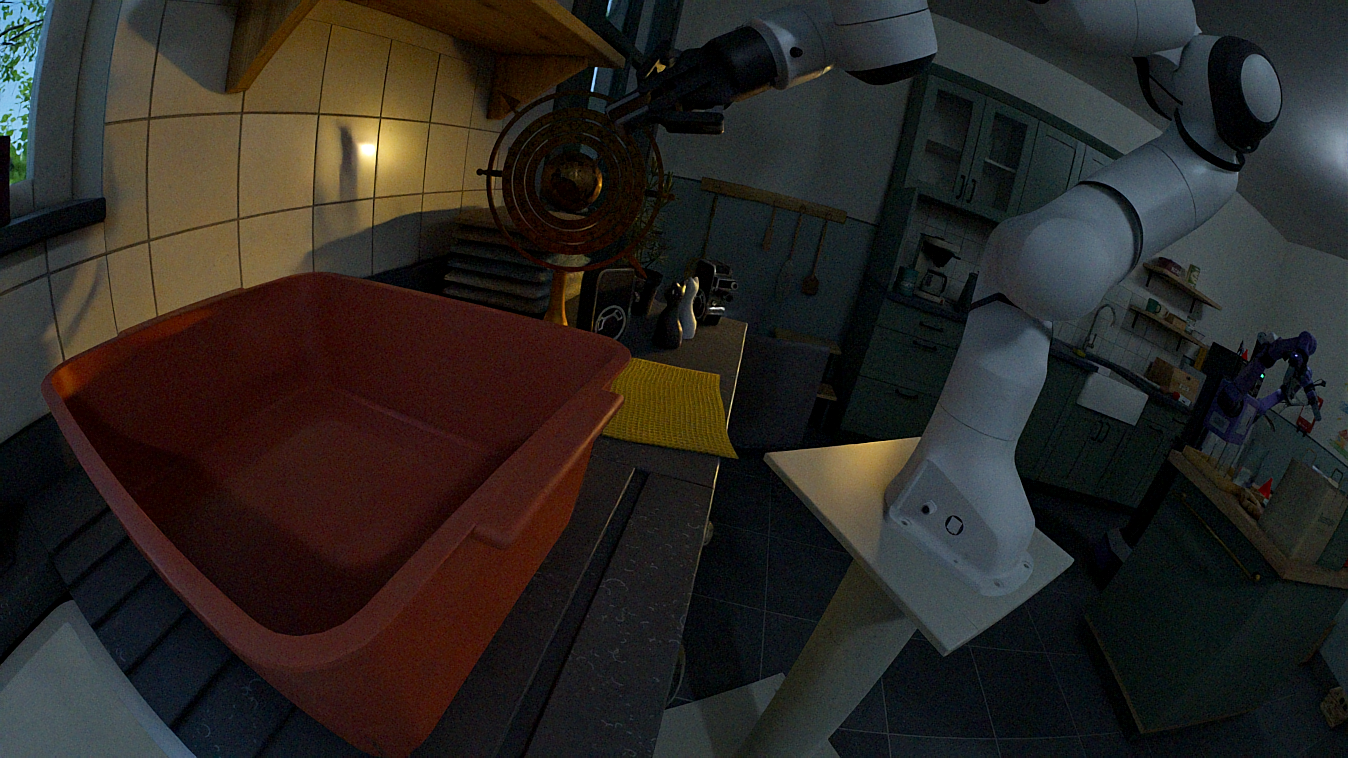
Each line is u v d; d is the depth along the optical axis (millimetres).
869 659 609
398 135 645
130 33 161
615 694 260
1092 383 2198
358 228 635
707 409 633
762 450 2465
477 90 800
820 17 389
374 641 114
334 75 467
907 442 749
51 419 196
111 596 168
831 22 378
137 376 222
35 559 135
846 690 645
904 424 2562
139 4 151
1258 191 1572
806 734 713
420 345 394
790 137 2576
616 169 521
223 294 308
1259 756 663
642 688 268
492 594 240
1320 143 657
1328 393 1363
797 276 2907
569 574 342
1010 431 459
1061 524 2293
